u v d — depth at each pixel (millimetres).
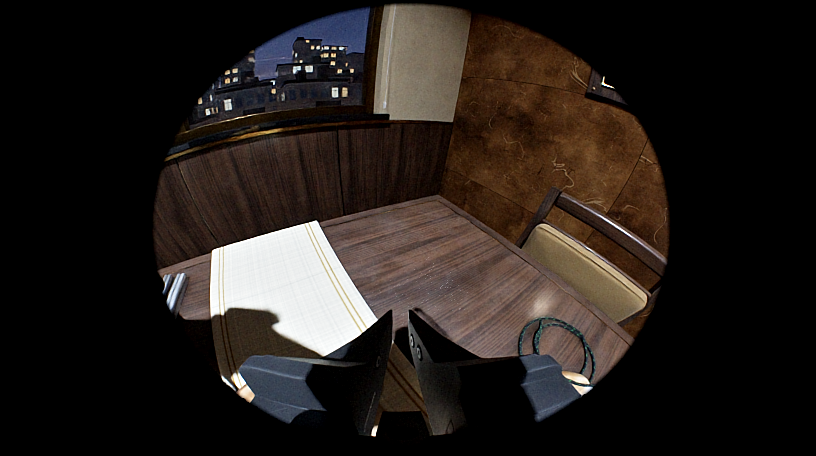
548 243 440
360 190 1008
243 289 265
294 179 778
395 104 806
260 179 689
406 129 912
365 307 277
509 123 781
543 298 311
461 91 899
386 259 363
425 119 941
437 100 895
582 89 466
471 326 266
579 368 195
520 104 697
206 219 627
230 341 190
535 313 285
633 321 512
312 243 374
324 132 721
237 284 270
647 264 281
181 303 207
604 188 559
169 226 519
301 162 749
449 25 604
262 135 590
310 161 769
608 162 514
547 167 725
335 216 1024
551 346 233
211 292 243
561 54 442
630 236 308
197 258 292
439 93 871
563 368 200
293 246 362
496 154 905
